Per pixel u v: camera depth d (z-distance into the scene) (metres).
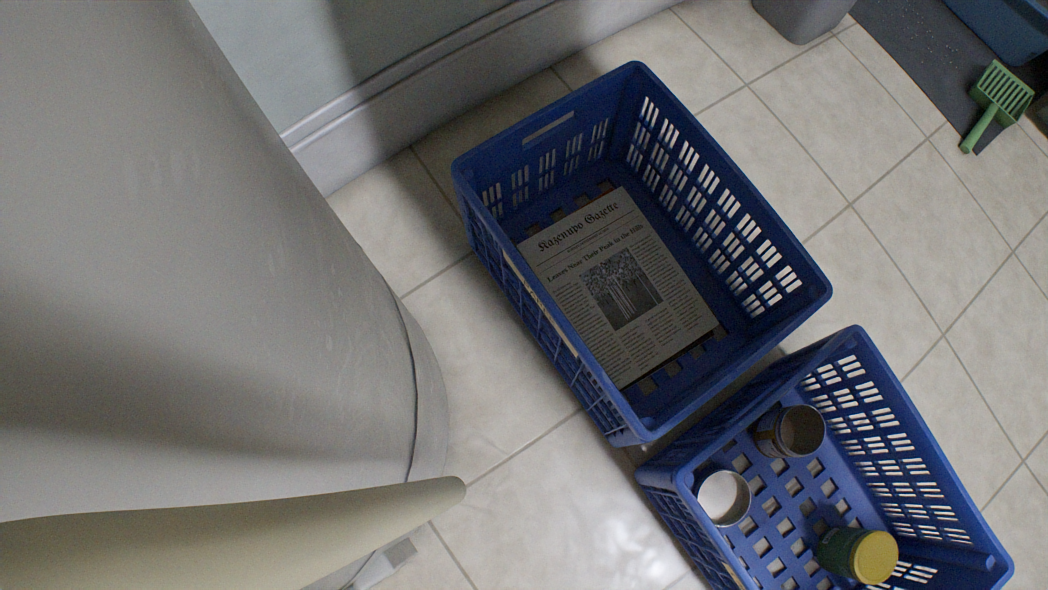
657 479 0.667
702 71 1.037
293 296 0.270
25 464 0.101
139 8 0.146
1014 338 0.883
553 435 0.855
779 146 0.991
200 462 0.182
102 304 0.127
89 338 0.122
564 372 0.857
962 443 0.832
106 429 0.130
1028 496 0.800
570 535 0.813
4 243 0.092
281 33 0.631
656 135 0.806
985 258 0.930
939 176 0.979
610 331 0.867
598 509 0.823
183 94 0.176
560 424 0.859
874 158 0.988
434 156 0.987
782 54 1.054
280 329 0.250
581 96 0.725
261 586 0.107
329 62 0.728
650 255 0.900
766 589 0.770
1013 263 0.927
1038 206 0.964
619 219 0.917
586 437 0.854
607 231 0.912
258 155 0.255
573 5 0.909
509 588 0.791
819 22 0.979
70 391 0.115
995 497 0.802
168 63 0.166
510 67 0.968
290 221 0.284
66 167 0.110
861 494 0.806
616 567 0.798
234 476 0.210
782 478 0.818
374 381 0.414
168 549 0.079
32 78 0.098
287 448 0.260
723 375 0.638
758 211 0.690
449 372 0.883
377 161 0.973
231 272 0.204
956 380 0.864
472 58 0.885
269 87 0.696
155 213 0.152
